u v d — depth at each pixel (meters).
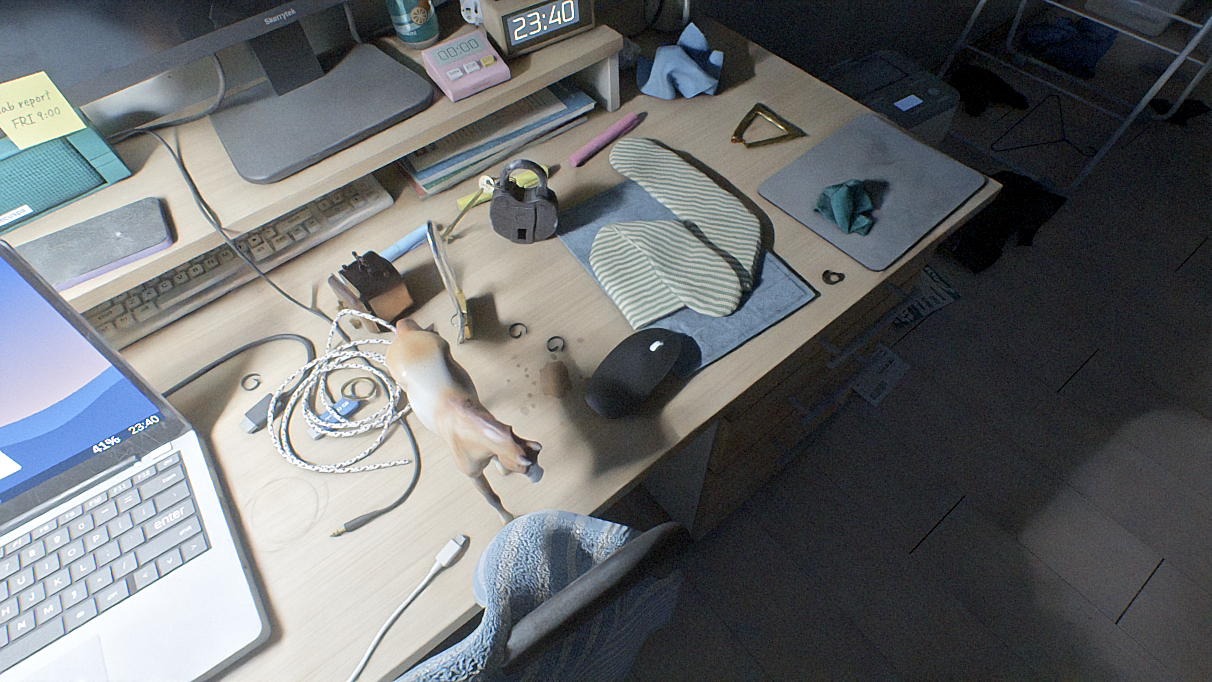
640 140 0.789
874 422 1.356
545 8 0.704
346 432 0.566
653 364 0.580
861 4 1.479
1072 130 1.885
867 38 1.601
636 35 0.925
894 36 1.687
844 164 0.758
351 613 0.487
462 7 0.756
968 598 1.148
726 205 0.713
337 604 0.491
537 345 0.626
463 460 0.447
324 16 0.744
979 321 1.498
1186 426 1.327
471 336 0.632
